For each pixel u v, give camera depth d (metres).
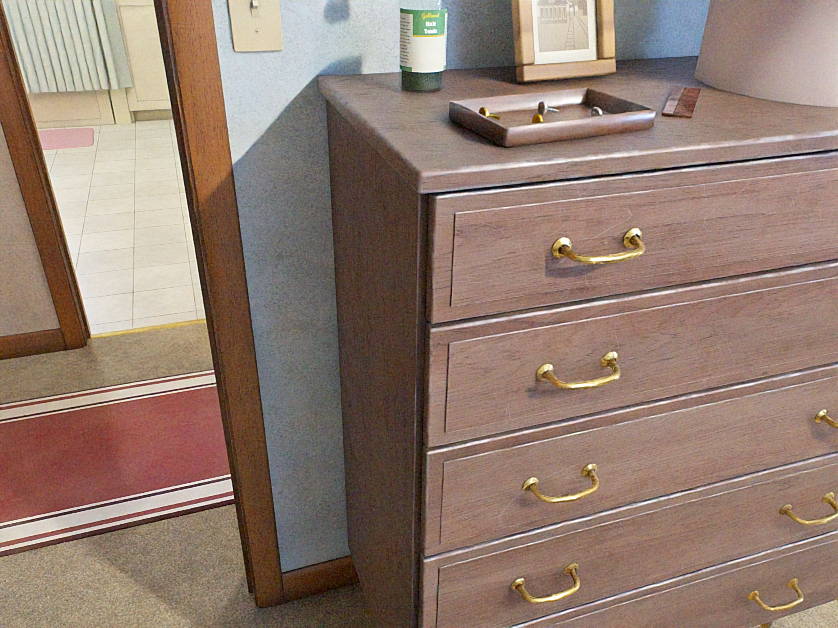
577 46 1.018
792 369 1.002
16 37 4.542
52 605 1.557
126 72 4.811
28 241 2.239
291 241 1.162
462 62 1.110
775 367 0.987
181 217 3.512
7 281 2.278
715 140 0.758
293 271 1.190
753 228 0.840
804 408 1.055
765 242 0.858
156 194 3.788
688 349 0.908
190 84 0.987
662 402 0.947
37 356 2.406
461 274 0.735
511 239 0.734
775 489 1.138
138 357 2.411
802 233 0.871
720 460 1.050
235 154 1.064
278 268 1.178
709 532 1.137
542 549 1.014
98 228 3.372
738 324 0.915
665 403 0.948
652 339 0.877
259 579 1.506
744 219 0.828
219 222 1.094
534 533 0.993
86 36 4.586
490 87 0.977
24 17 4.427
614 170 0.725
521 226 0.730
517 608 1.065
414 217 0.723
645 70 1.097
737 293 0.889
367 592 1.376
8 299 2.306
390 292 0.861
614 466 0.975
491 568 0.997
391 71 1.080
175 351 2.447
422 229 0.721
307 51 1.026
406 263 0.776
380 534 1.160
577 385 0.820
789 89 0.908
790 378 1.011
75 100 4.821
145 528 1.747
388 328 0.898
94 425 2.083
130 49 4.784
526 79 0.980
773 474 1.118
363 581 1.403
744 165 0.791
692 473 1.043
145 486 1.868
